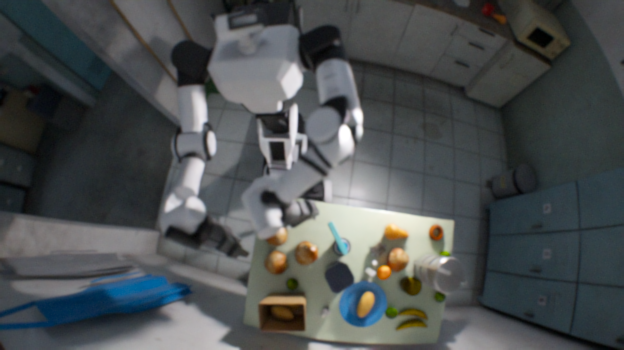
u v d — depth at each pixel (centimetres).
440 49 156.0
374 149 181.0
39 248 53.7
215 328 74.2
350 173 175.7
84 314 37.7
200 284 121.1
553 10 103.4
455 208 171.3
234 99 62.3
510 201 137.5
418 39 152.9
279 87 57.2
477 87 176.1
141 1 86.3
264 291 85.2
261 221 48.6
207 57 52.5
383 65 201.5
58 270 49.2
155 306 66.8
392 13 135.1
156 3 98.5
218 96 190.1
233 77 52.6
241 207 167.3
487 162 182.2
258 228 48.4
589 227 67.4
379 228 92.5
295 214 59.7
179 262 154.4
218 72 51.5
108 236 103.6
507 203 140.6
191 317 76.4
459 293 154.7
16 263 33.4
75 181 166.3
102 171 170.2
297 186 47.8
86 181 167.0
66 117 160.8
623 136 62.2
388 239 91.5
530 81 141.4
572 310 64.4
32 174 163.4
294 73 55.8
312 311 83.9
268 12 54.0
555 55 108.1
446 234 92.4
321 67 49.9
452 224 93.5
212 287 122.6
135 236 130.1
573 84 100.3
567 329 62.9
